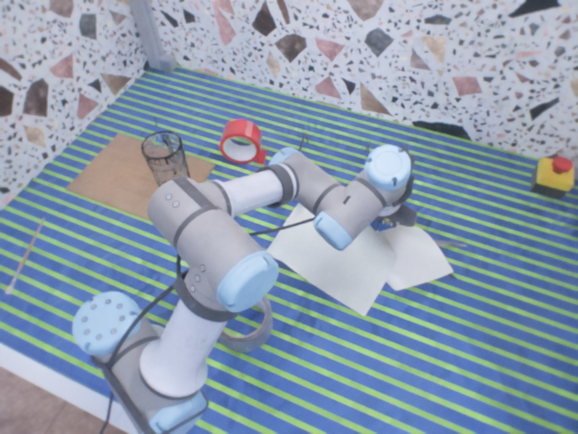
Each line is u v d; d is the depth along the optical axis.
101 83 1.115
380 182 0.570
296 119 1.125
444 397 0.701
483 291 0.816
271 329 0.767
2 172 0.925
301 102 1.167
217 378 0.724
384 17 0.913
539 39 0.824
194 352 0.490
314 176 0.612
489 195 0.960
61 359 0.747
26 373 0.736
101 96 1.130
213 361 0.741
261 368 0.733
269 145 1.066
